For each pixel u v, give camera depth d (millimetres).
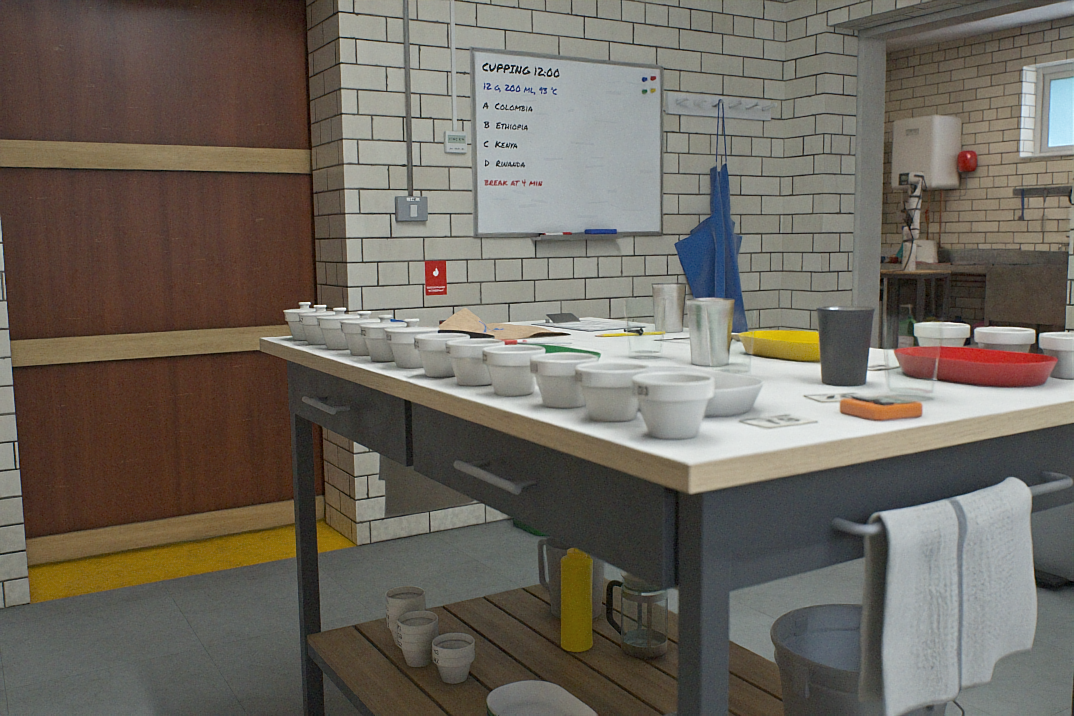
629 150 4120
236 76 3679
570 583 2114
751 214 4519
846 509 1115
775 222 4600
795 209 4546
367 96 3525
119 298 3544
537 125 3882
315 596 2252
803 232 4514
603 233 4020
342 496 3776
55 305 3438
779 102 4542
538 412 1214
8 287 3357
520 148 3852
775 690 1938
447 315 3772
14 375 3392
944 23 4113
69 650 2750
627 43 4078
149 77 3524
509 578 3302
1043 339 1439
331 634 2244
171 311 3641
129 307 3564
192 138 3620
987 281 7125
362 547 3655
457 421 1438
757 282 4578
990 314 7106
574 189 3999
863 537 1135
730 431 1080
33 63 3330
